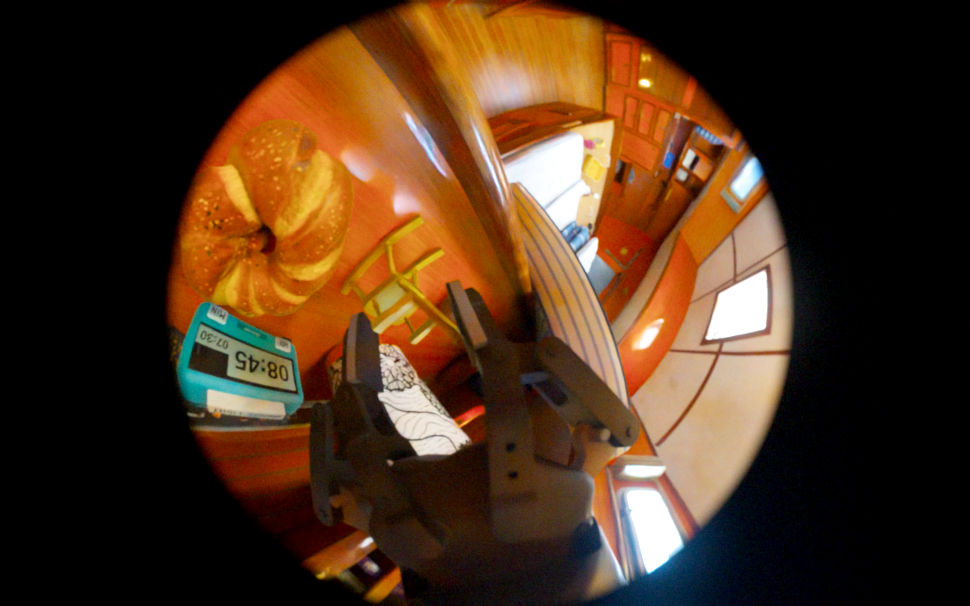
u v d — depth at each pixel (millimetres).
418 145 65
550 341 59
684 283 807
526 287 239
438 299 204
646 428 460
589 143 470
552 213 646
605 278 1845
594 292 262
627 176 1127
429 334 253
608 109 509
